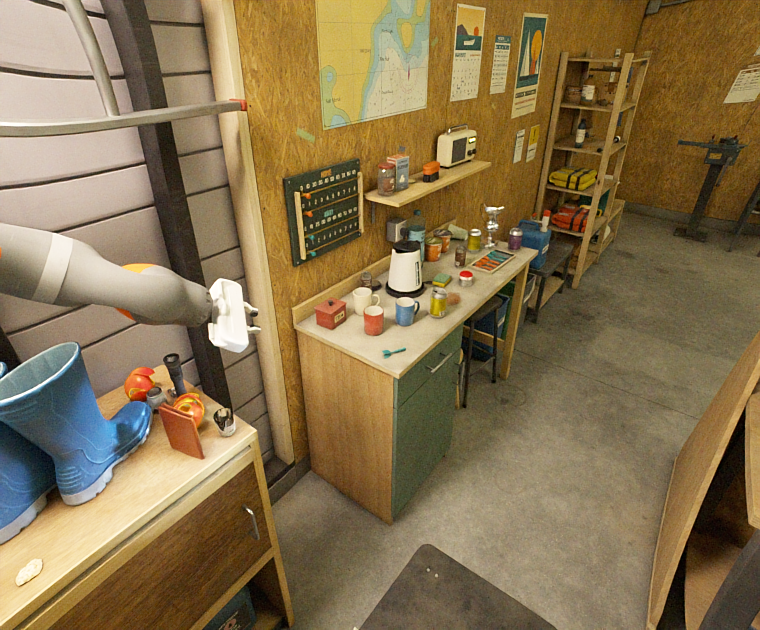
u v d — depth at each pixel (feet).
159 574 3.390
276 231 5.246
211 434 3.751
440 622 4.526
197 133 4.461
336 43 5.103
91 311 4.149
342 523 6.633
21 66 3.319
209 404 4.059
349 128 5.709
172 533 3.370
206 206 4.792
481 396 9.003
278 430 6.628
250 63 4.329
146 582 3.312
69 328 4.034
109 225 4.050
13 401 2.579
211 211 4.858
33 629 2.770
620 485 7.186
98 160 3.811
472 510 6.824
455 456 7.708
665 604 5.730
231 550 4.011
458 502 6.943
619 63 15.488
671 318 11.557
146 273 3.116
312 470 7.406
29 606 2.713
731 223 16.786
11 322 3.672
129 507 3.143
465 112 7.937
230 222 5.094
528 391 9.143
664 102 16.538
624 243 15.836
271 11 4.329
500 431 8.205
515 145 10.176
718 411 5.517
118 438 3.403
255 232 5.006
